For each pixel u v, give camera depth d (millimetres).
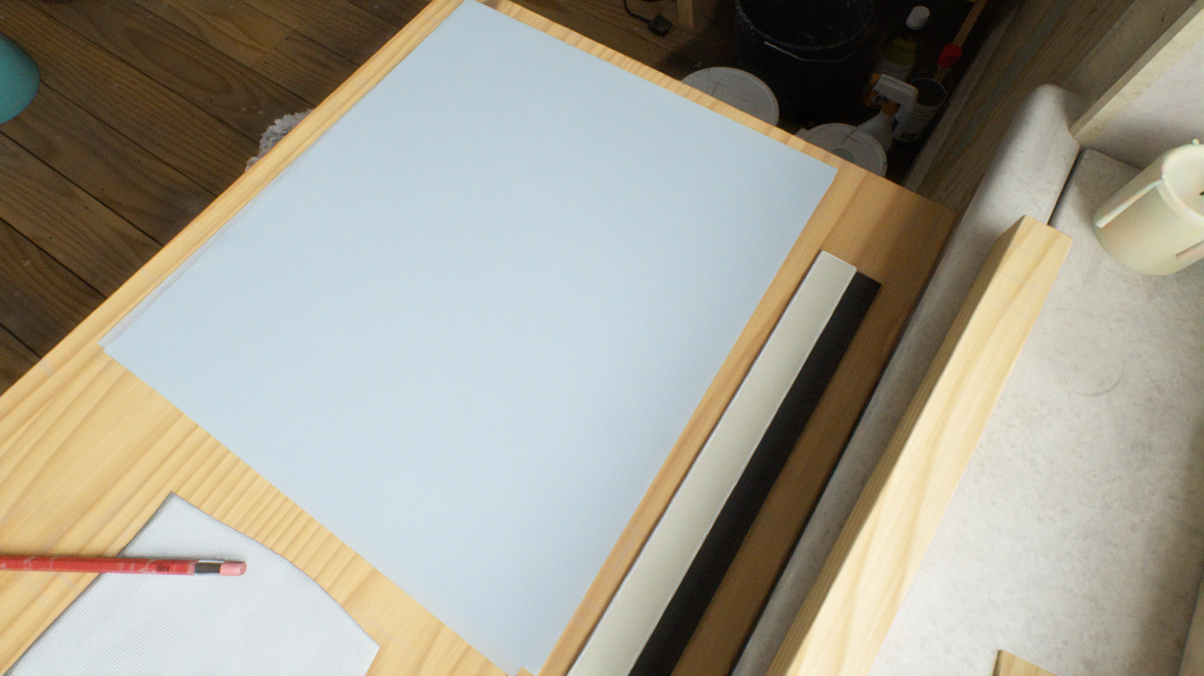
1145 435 283
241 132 1440
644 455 346
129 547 330
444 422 355
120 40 1563
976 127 864
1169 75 302
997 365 270
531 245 402
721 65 1509
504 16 488
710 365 367
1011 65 887
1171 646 248
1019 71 777
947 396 265
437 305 385
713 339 374
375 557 327
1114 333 303
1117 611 253
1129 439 282
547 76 462
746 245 401
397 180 424
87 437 356
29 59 1505
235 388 364
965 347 274
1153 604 254
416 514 334
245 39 1560
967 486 274
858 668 224
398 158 432
